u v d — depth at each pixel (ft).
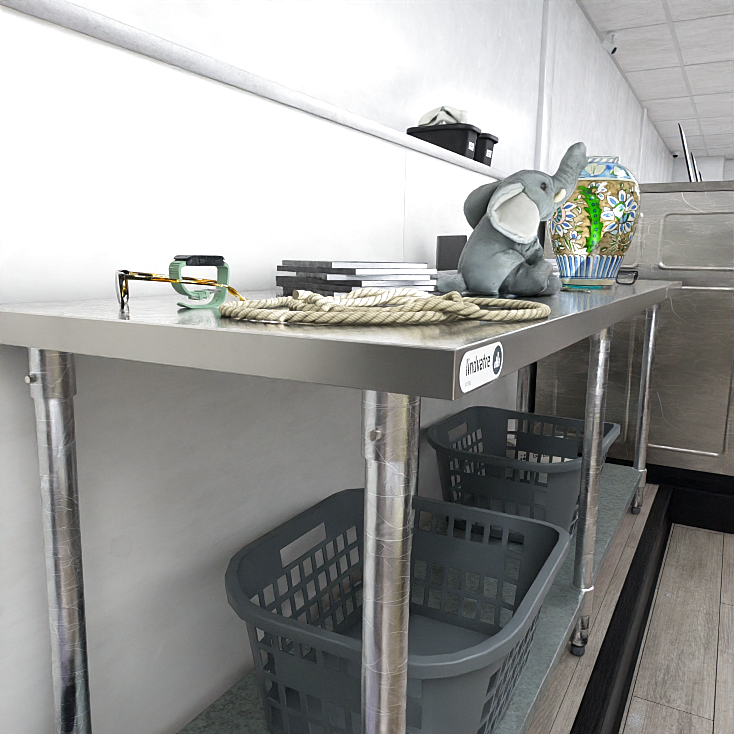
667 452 8.870
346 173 4.757
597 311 3.049
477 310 2.118
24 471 2.761
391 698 1.898
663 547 8.045
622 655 5.036
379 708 1.902
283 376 1.766
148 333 1.990
